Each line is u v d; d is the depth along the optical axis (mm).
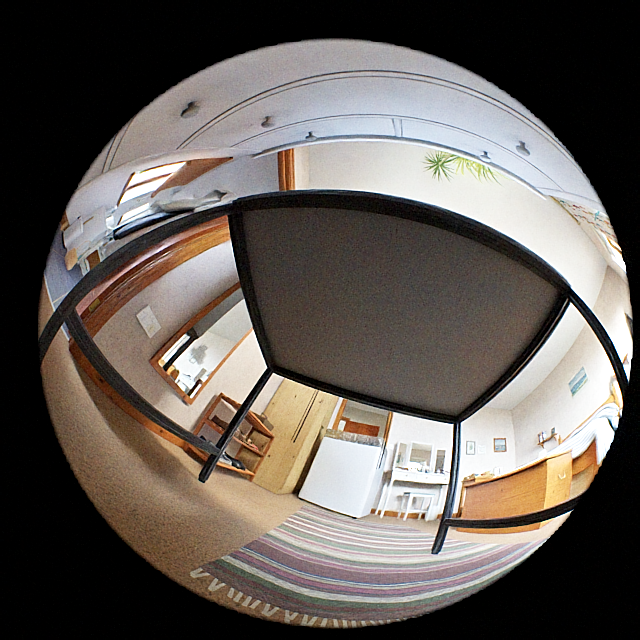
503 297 385
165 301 666
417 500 1831
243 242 555
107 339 350
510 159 134
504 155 135
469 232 310
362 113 178
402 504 1698
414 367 697
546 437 1251
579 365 939
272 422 1768
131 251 197
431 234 377
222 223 970
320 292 616
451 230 321
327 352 815
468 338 522
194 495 331
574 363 1082
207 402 1070
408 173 1217
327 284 586
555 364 1588
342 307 627
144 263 543
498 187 875
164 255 608
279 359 1003
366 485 1423
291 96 104
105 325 334
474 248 349
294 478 1589
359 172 1363
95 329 271
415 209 324
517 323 405
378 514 1730
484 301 423
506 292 372
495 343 486
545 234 832
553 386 1545
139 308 518
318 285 600
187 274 761
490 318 445
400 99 100
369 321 628
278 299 702
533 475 342
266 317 800
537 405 1861
